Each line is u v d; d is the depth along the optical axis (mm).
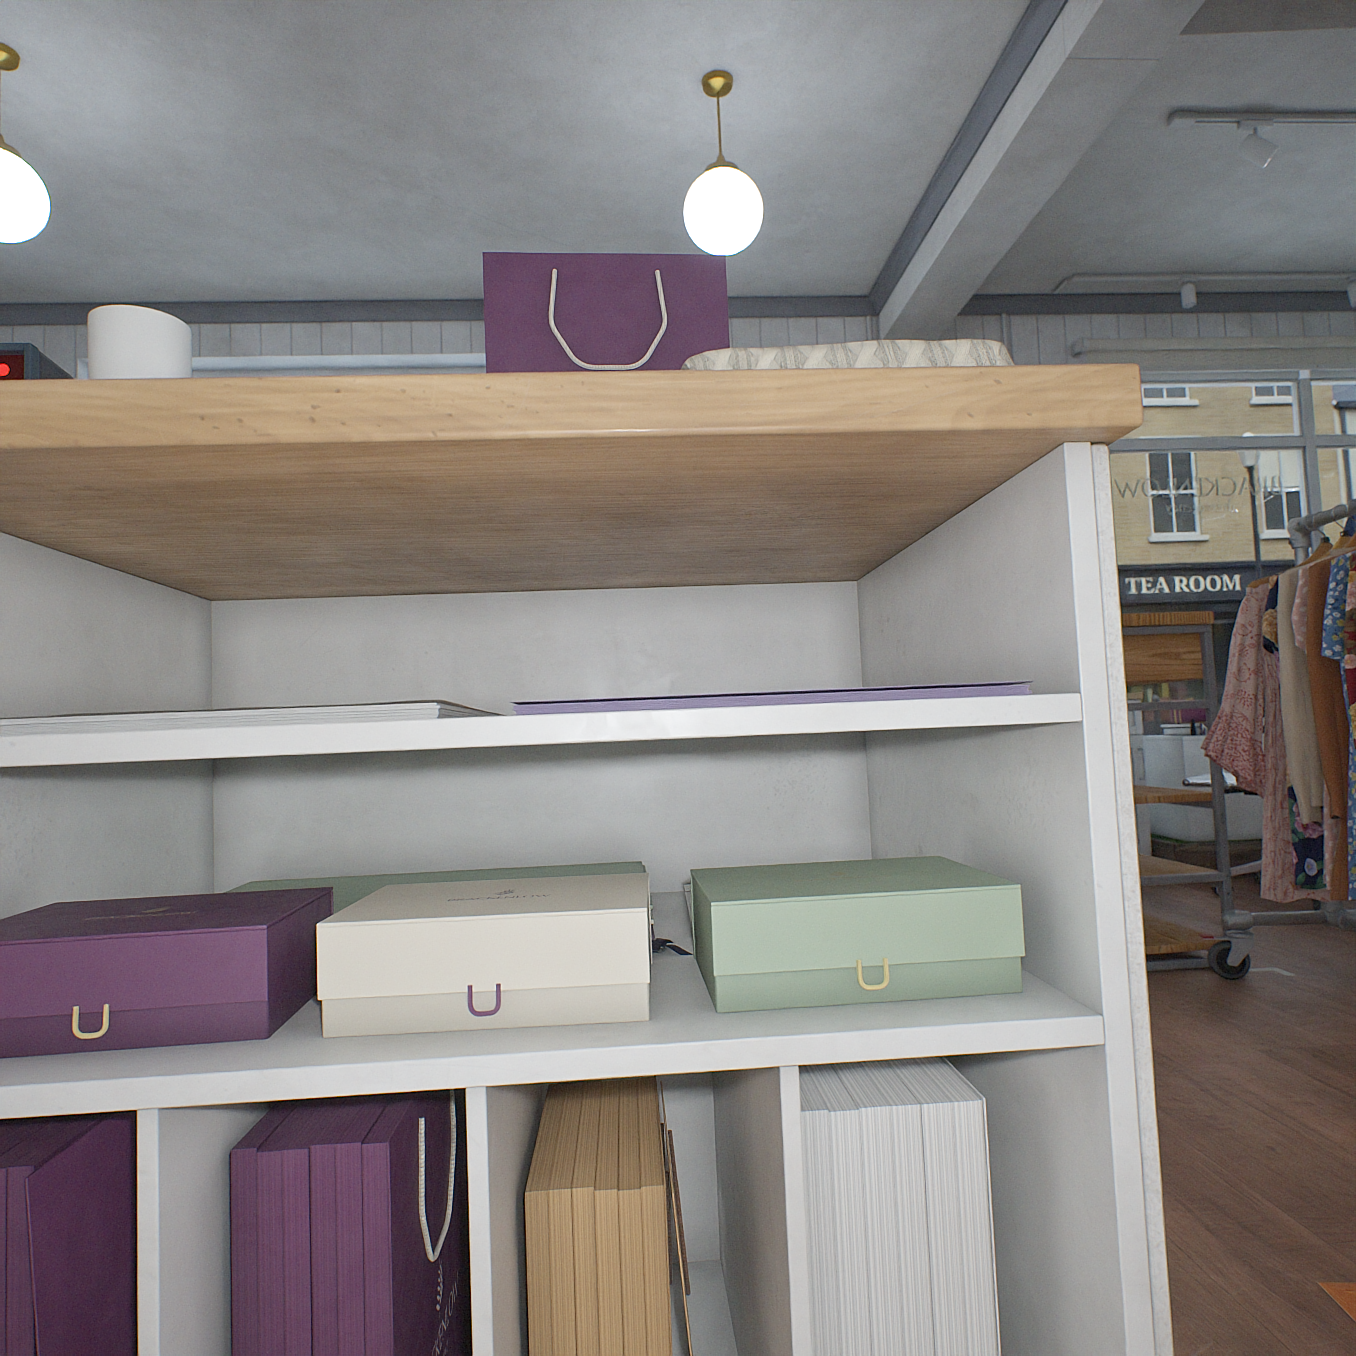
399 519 733
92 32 2700
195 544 790
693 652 1118
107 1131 638
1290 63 2793
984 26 2822
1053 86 2777
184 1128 577
